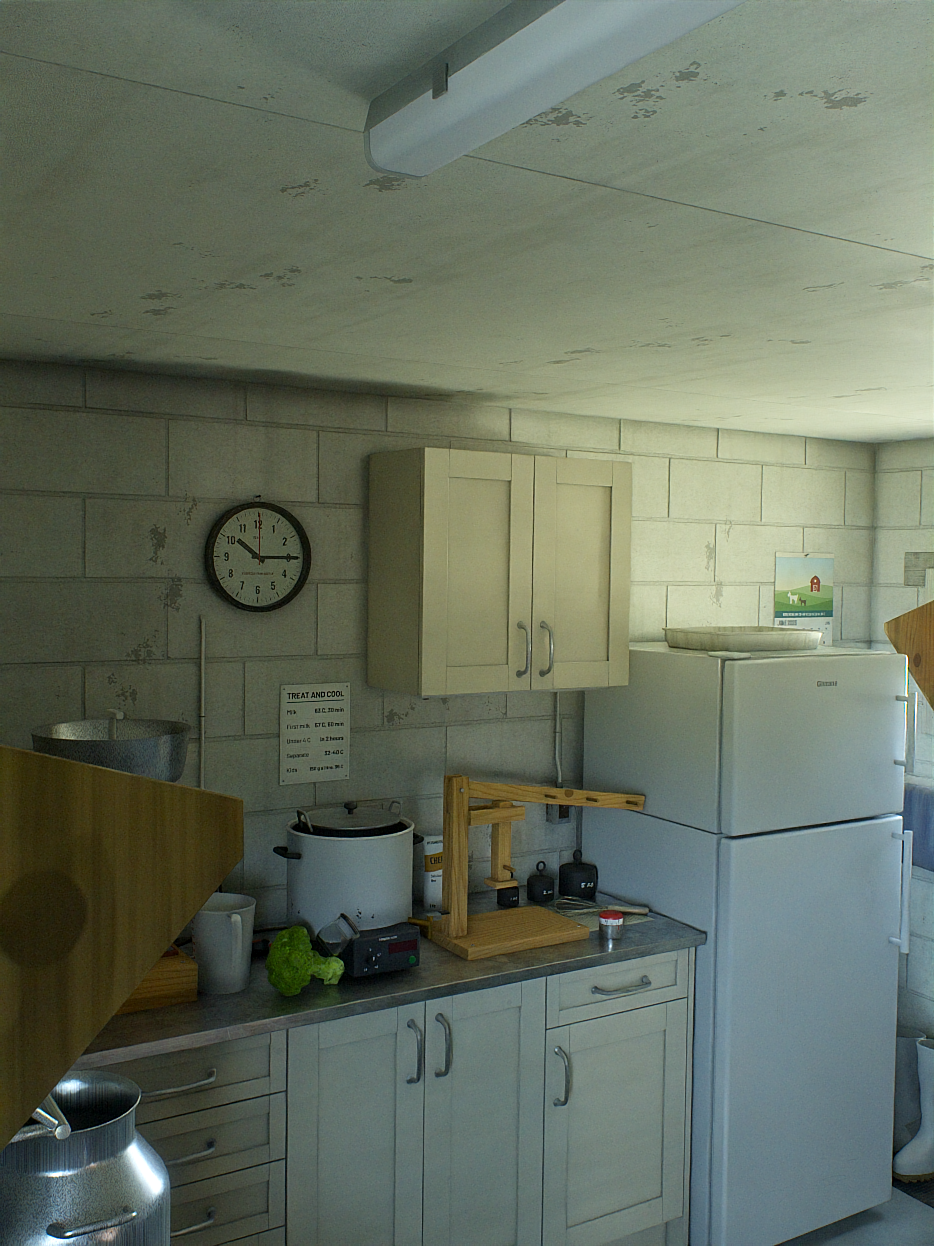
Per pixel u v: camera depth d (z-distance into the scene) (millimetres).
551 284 1943
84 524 2865
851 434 4016
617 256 1762
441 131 1082
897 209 1513
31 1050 630
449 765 3421
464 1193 2820
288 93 1168
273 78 1132
